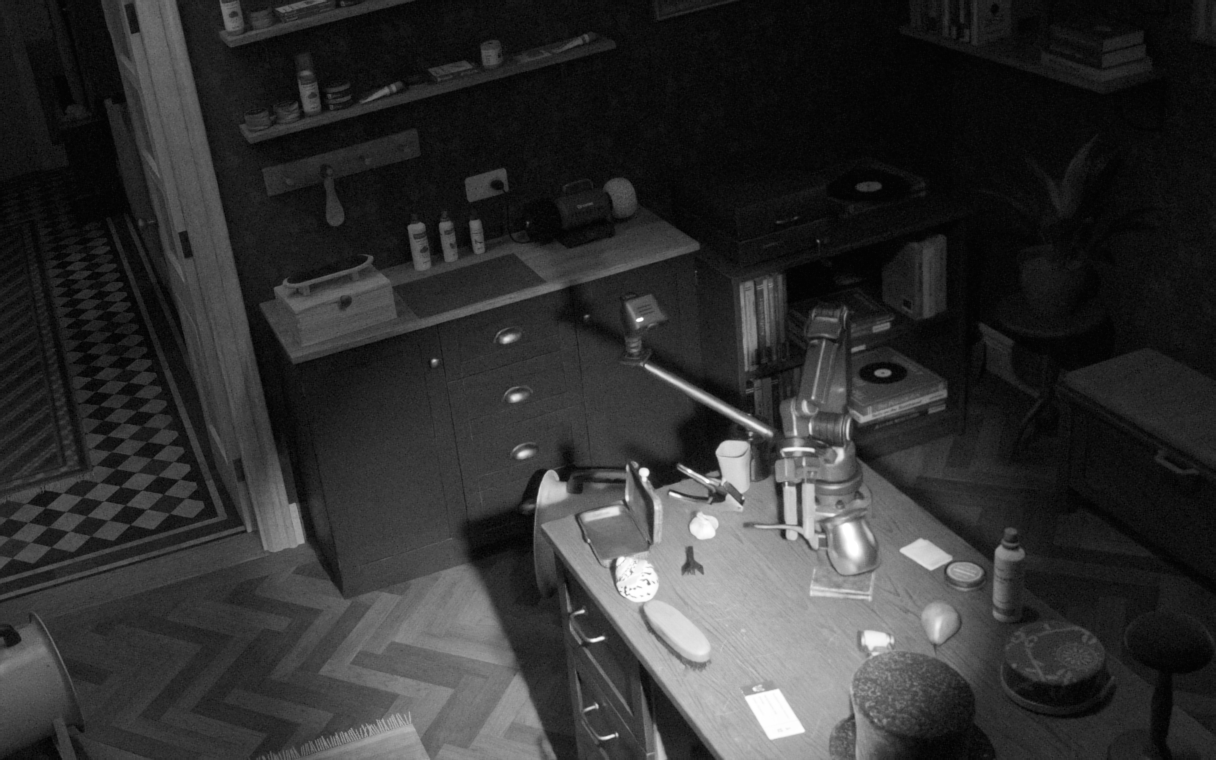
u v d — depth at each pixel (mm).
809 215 4115
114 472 5564
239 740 3975
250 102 4232
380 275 4140
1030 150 4318
